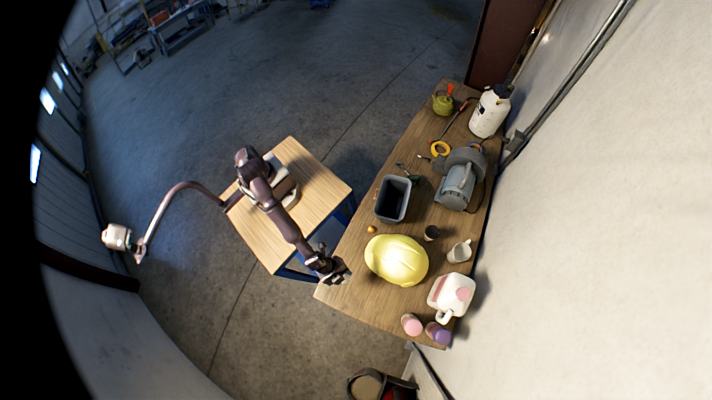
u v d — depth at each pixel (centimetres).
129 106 141.7
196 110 188.4
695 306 12.3
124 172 107.2
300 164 97.0
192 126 176.3
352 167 208.7
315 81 259.9
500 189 115.7
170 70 207.8
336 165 205.4
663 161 25.2
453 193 91.7
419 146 123.7
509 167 115.3
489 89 115.1
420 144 124.6
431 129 132.6
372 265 84.2
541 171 74.7
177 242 117.0
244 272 133.2
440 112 136.7
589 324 27.9
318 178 96.0
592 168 46.0
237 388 81.6
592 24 62.7
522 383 33.5
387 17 423.3
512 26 139.9
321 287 76.2
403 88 287.8
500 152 149.3
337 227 153.0
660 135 26.8
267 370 100.9
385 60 317.2
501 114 119.2
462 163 101.0
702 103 17.7
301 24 346.4
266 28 322.1
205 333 93.6
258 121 207.0
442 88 157.7
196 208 139.6
